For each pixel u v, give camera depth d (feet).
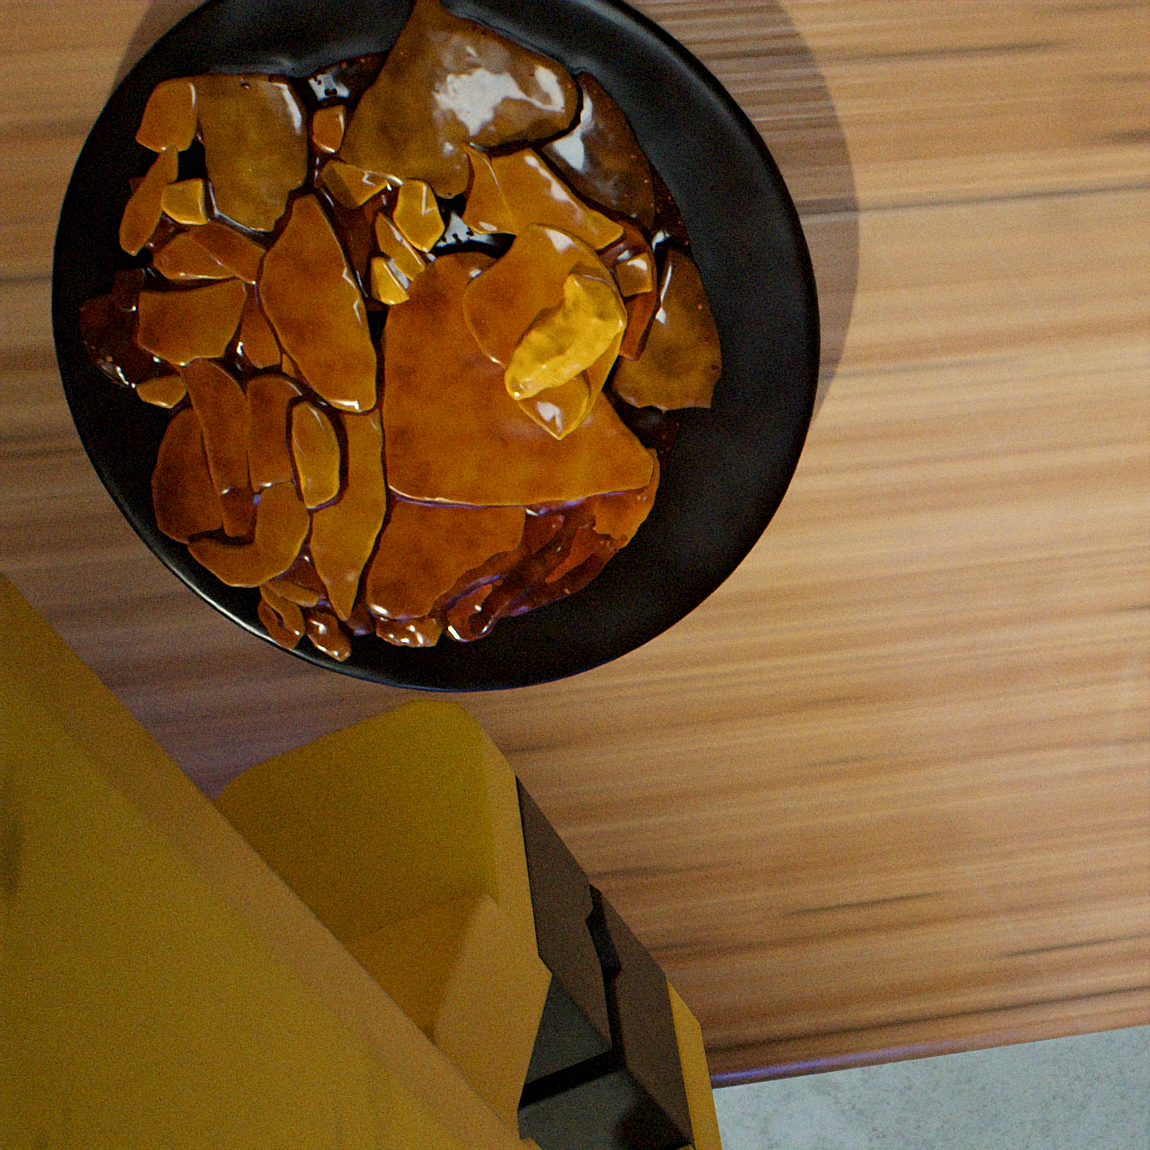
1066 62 0.606
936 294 0.630
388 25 0.551
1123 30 0.605
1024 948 0.743
